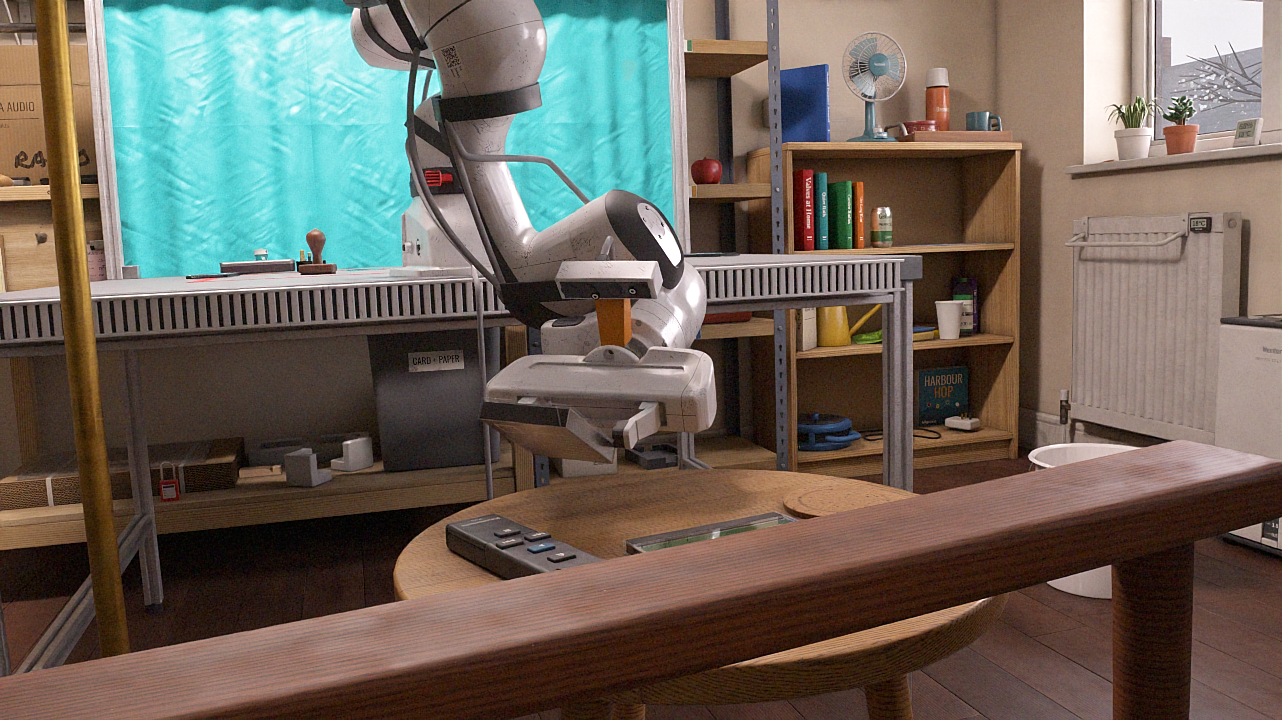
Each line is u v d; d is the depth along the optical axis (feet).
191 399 8.618
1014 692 4.981
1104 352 8.988
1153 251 8.347
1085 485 1.555
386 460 7.669
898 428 4.589
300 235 6.738
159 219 6.464
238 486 7.370
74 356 2.030
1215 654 5.287
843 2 10.054
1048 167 9.989
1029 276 10.404
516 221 3.215
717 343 10.037
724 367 10.088
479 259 3.993
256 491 7.195
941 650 1.689
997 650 5.501
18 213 6.402
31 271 6.462
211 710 1.020
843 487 2.573
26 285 6.462
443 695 1.097
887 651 1.619
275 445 8.417
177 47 6.362
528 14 2.926
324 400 8.958
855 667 1.598
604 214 3.008
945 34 10.442
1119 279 8.766
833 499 2.460
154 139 6.398
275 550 7.880
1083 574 6.206
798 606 1.255
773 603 1.243
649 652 1.185
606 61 7.249
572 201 7.255
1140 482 1.544
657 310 2.975
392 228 6.880
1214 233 7.710
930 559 1.331
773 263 4.271
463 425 7.748
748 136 9.901
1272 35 8.001
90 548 2.083
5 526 6.584
